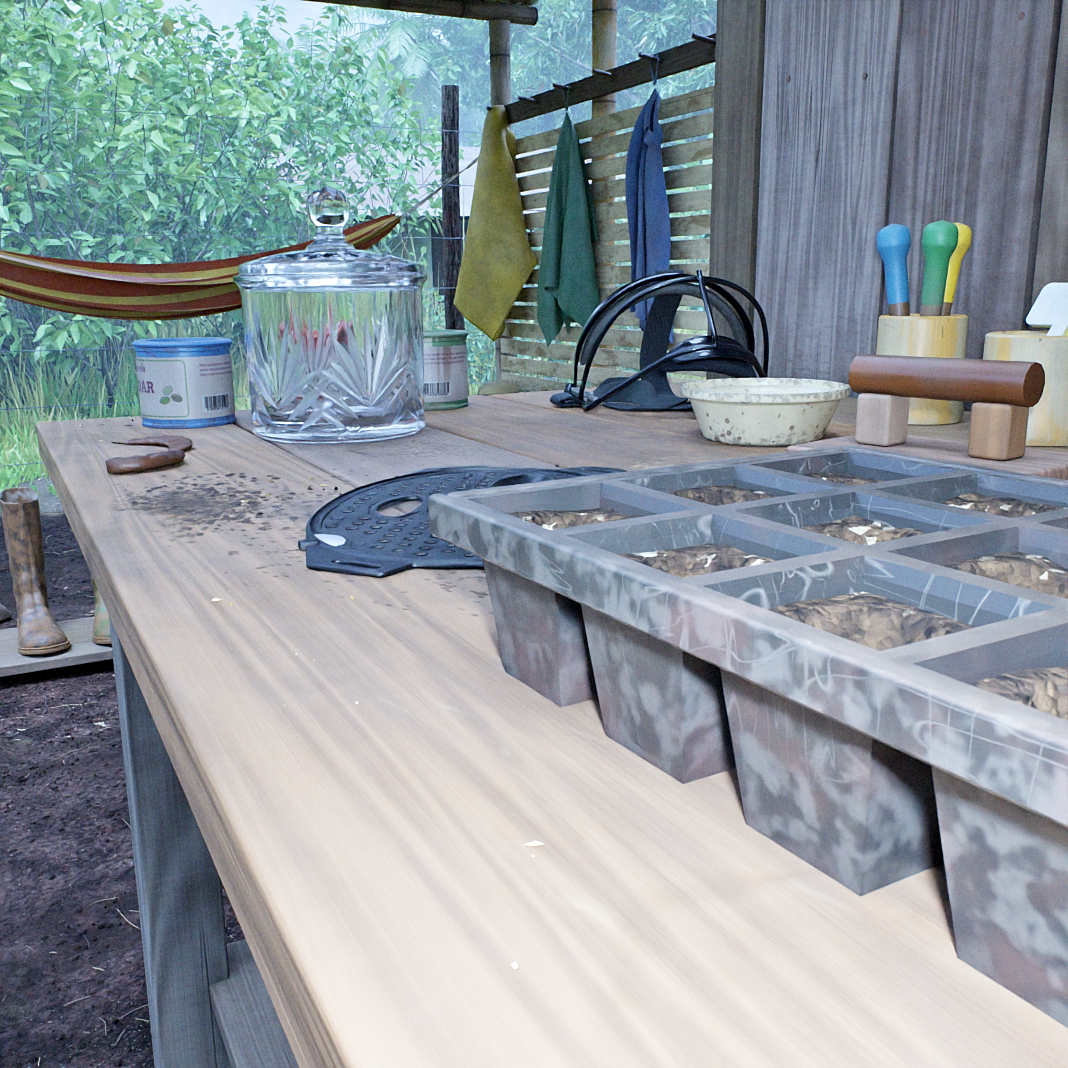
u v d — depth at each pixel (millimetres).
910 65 1004
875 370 657
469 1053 170
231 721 299
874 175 1059
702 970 189
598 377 4083
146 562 472
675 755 258
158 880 989
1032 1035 173
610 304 1013
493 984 186
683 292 1009
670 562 285
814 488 341
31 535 2687
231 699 315
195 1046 1040
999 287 945
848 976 188
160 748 965
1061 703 190
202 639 369
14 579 2715
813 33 1111
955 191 975
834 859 215
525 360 4614
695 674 248
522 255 4392
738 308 1035
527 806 249
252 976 1044
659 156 3429
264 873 224
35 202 7287
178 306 4141
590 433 853
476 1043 172
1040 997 178
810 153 1134
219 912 1023
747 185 1223
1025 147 907
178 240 8936
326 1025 181
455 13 4455
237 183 8009
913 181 1016
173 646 362
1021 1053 169
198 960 1023
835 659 185
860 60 1059
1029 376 590
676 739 256
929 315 864
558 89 4056
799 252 1165
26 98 6813
